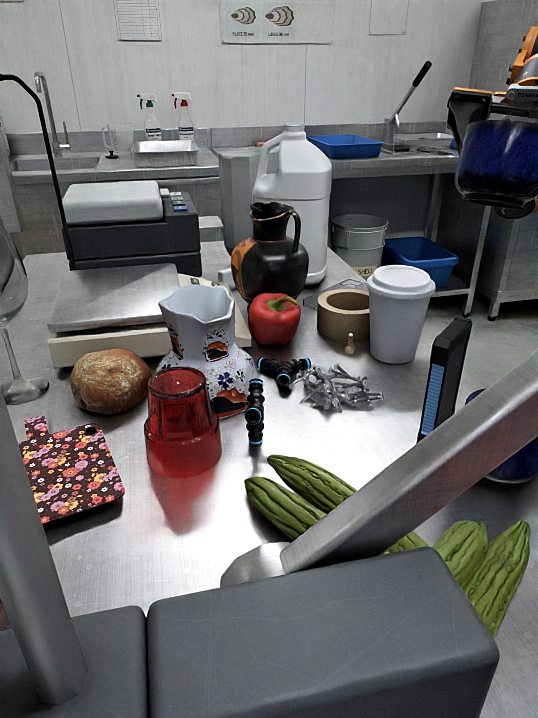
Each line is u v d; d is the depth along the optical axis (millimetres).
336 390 664
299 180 907
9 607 106
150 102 2580
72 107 2635
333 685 126
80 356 723
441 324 2962
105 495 499
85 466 538
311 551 161
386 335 725
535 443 485
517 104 589
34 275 1083
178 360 631
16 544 98
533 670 366
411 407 651
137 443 592
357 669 129
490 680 138
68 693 122
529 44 612
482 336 2826
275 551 170
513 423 151
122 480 539
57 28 2470
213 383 615
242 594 148
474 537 400
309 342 809
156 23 2544
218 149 2790
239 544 465
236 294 984
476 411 153
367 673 128
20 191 2203
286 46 2721
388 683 127
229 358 635
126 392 632
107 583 431
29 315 905
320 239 970
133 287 812
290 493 475
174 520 490
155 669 130
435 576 152
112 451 580
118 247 983
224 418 634
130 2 2482
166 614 142
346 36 2762
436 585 150
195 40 2618
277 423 624
